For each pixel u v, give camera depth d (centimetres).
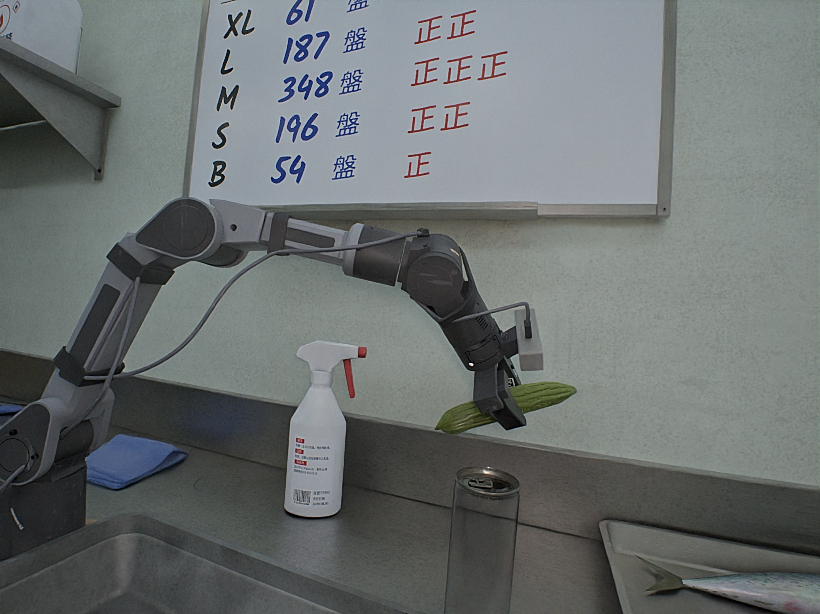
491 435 63.3
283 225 40.7
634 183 56.6
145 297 42.8
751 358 52.7
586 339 59.5
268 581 34.9
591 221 59.9
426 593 43.0
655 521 53.5
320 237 41.1
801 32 51.9
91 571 36.9
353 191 70.7
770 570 47.3
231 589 35.6
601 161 58.1
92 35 98.4
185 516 54.1
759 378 52.3
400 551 50.4
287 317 76.1
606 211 57.3
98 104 92.1
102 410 45.2
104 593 37.5
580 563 50.2
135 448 71.5
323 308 73.7
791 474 50.7
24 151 105.5
